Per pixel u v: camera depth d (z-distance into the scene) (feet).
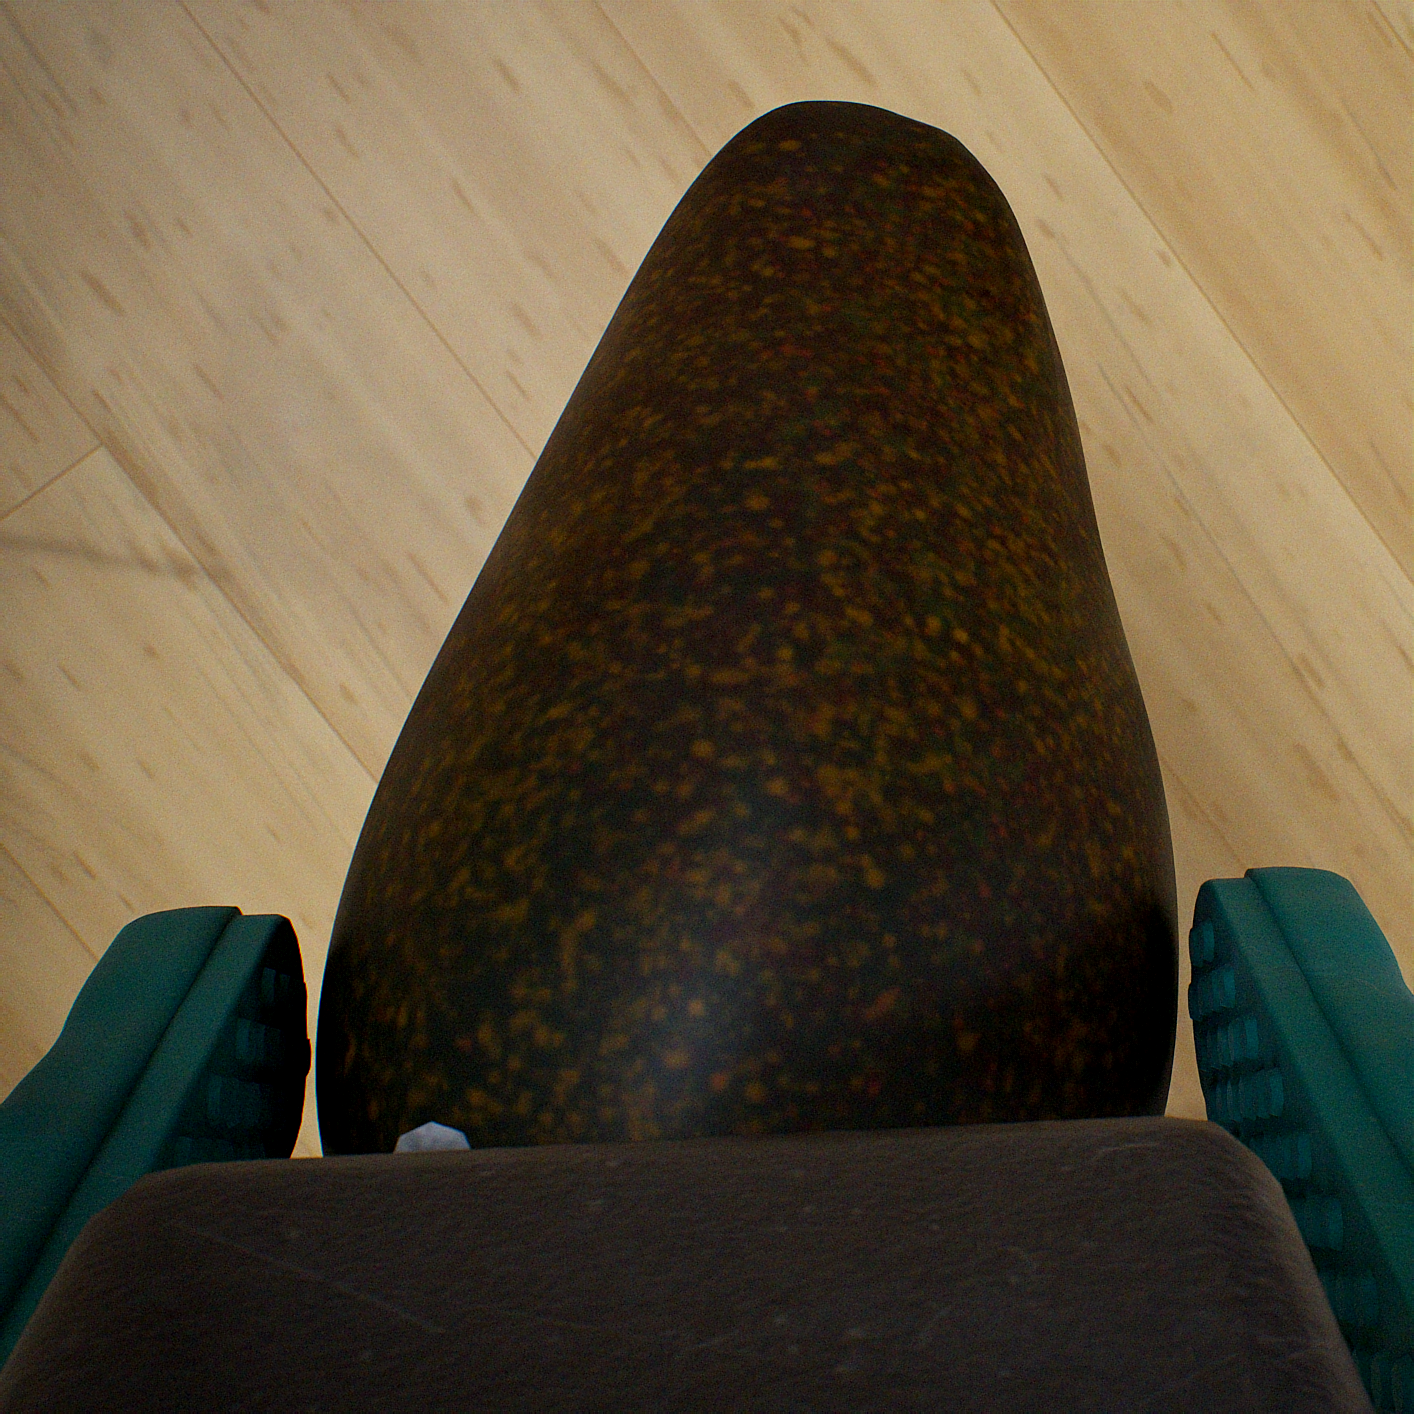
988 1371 0.186
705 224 0.662
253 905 1.118
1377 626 1.178
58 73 1.081
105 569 1.099
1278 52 1.152
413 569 1.116
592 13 1.109
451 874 0.540
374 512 1.112
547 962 0.519
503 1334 0.190
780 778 0.533
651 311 0.646
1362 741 1.181
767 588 0.562
